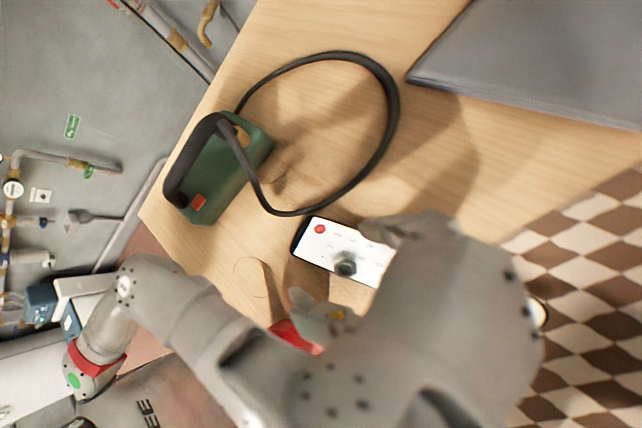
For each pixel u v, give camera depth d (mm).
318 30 254
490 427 62
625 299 129
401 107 207
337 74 244
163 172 478
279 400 96
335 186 254
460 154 181
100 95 993
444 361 77
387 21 209
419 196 201
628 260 128
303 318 152
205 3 610
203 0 601
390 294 101
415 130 201
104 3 753
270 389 103
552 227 148
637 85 119
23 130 939
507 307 82
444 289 85
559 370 147
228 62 349
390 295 101
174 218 459
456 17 176
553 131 146
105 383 292
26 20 690
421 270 97
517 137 158
